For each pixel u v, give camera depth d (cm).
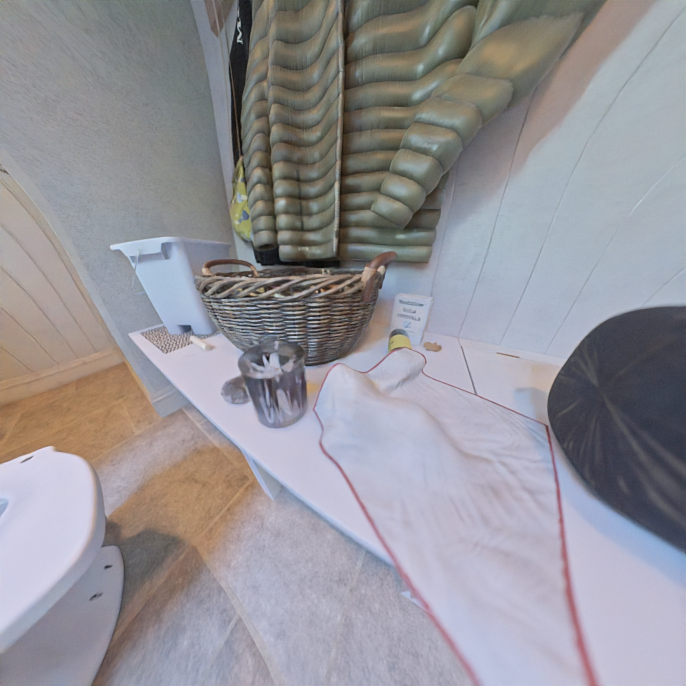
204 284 31.7
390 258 30.7
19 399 85.5
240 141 58.3
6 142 35.5
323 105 39.3
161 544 39.8
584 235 32.7
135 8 45.3
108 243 53.0
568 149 29.2
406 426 20.9
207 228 81.6
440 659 26.4
